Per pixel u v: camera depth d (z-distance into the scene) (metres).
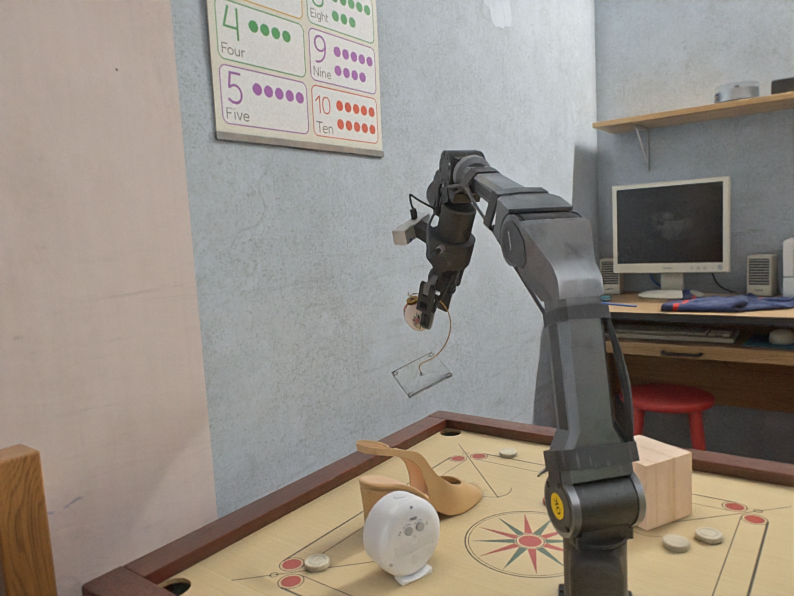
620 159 2.311
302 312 1.106
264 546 0.817
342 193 1.186
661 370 2.271
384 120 1.288
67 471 0.777
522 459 1.071
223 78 0.953
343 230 1.190
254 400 1.020
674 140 2.191
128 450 0.843
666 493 0.812
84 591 0.709
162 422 0.884
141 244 0.852
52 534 0.764
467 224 0.944
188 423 0.919
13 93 0.719
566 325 0.614
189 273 0.915
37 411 0.747
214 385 0.955
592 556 0.591
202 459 0.940
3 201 0.713
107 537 0.821
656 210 2.083
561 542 0.784
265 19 1.015
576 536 0.607
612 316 1.842
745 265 2.105
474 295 1.610
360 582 0.719
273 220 1.046
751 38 2.016
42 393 0.751
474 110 1.592
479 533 0.819
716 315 1.672
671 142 2.198
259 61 1.008
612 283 2.256
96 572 0.810
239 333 0.992
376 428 1.286
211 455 0.953
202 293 0.934
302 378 1.109
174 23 0.887
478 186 0.810
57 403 0.766
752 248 2.086
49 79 0.751
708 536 0.764
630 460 0.616
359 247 1.230
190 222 0.915
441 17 1.457
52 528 0.764
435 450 1.139
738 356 1.675
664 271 2.092
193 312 0.922
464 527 0.838
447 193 0.937
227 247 0.970
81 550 0.793
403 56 1.337
